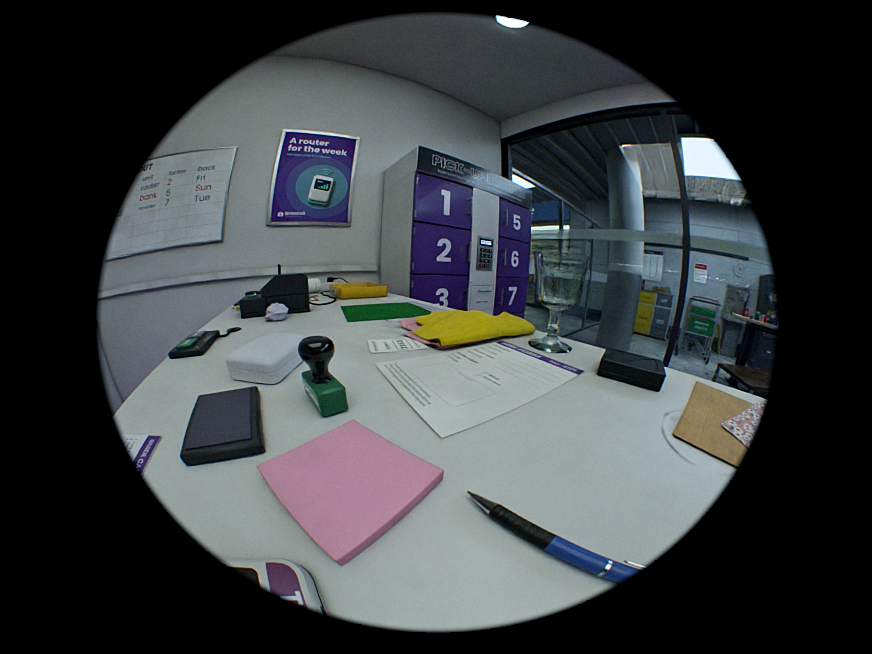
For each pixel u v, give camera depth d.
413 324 0.441
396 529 0.076
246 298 0.466
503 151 1.685
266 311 0.446
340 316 0.519
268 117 0.694
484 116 1.466
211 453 0.084
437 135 1.308
